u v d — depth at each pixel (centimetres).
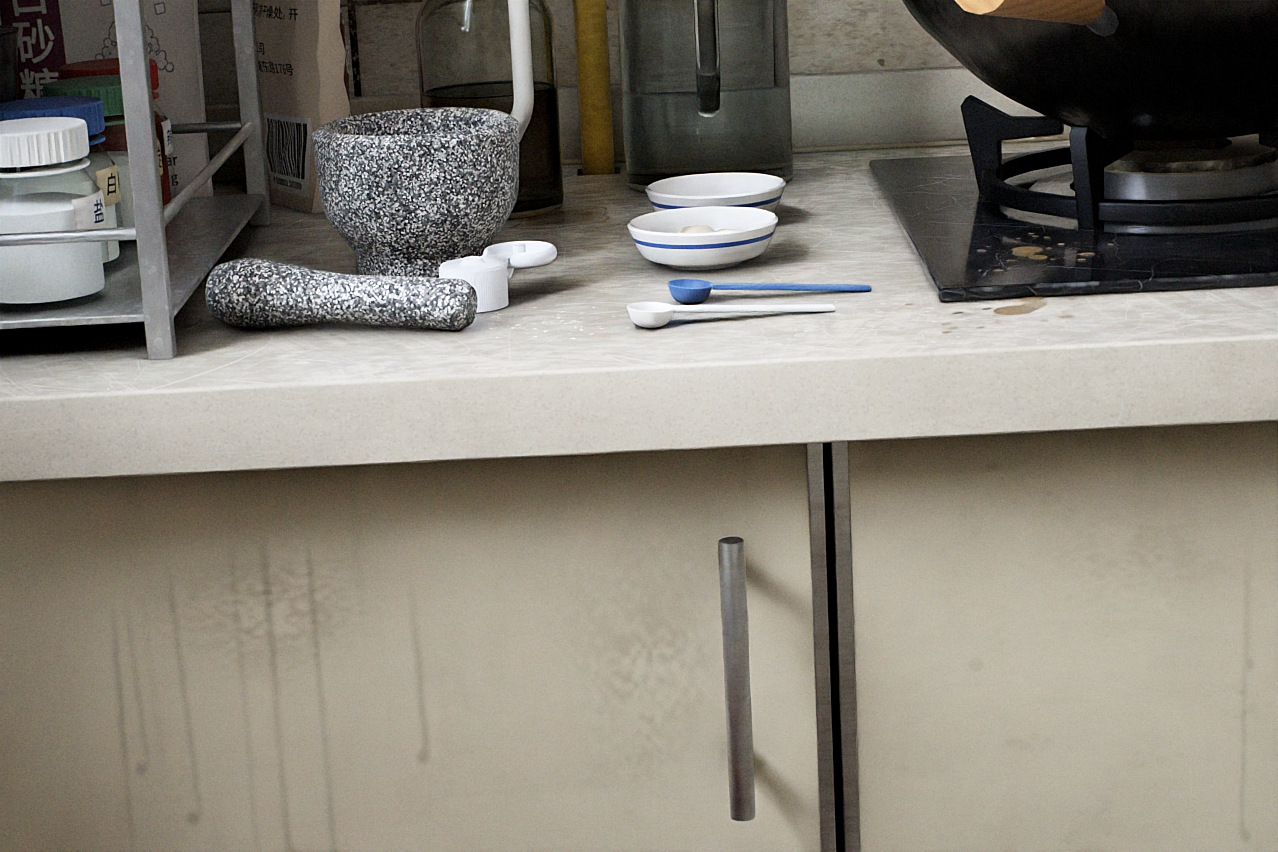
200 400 121.0
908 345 121.9
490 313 133.1
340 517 126.4
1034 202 145.8
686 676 128.4
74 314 128.3
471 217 140.1
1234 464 125.7
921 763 129.5
